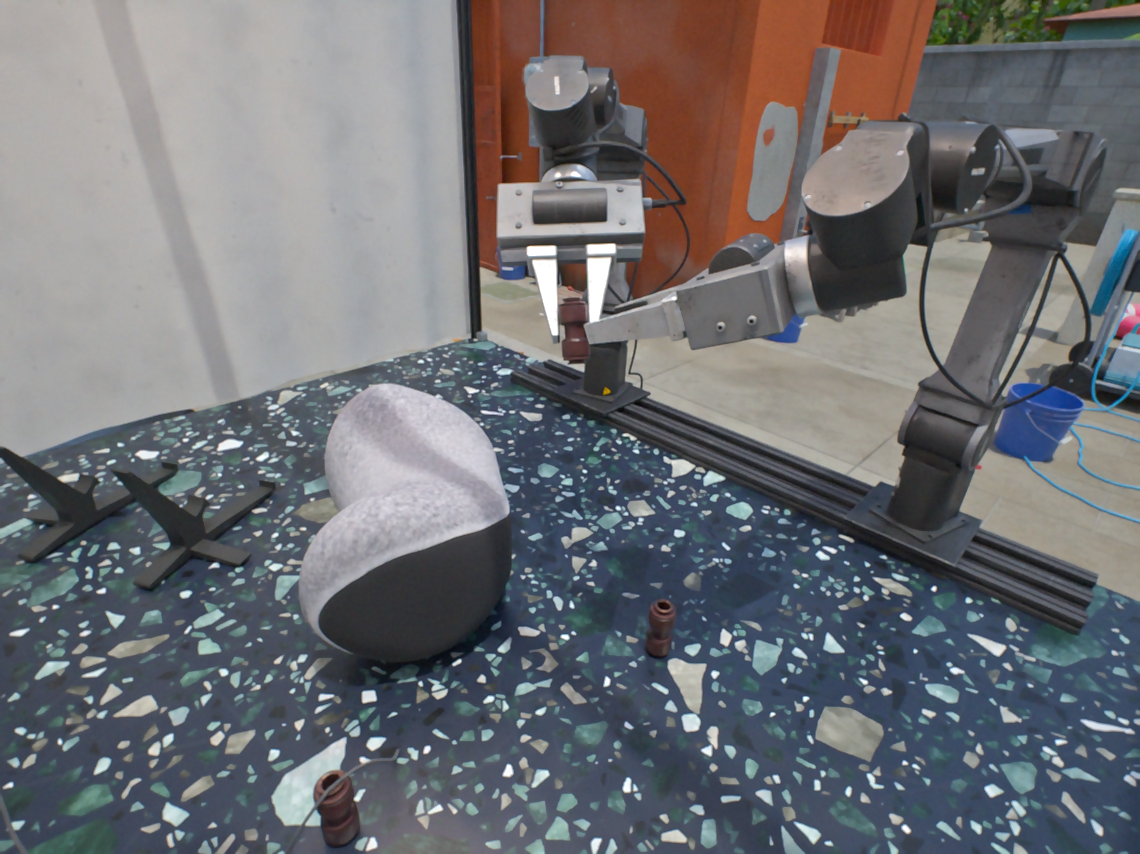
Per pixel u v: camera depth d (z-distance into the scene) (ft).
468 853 1.410
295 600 2.102
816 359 12.327
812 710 1.786
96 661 1.847
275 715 1.707
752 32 11.168
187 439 3.057
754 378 11.306
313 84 3.244
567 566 2.310
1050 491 8.151
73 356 2.929
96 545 2.319
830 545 2.484
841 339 13.518
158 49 2.728
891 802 1.552
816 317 14.960
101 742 1.618
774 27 11.464
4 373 2.719
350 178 3.595
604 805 1.519
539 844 1.433
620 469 2.953
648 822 1.486
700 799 1.541
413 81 3.642
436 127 3.891
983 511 7.666
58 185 2.671
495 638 1.984
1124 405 10.818
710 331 1.360
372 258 3.883
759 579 2.285
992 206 2.050
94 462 2.837
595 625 2.050
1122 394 10.561
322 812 1.339
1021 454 8.889
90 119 2.667
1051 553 6.959
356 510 1.582
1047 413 8.454
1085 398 11.037
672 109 12.778
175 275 3.080
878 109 15.819
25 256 2.676
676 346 12.713
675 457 3.076
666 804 1.527
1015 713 1.802
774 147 12.905
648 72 12.911
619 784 1.568
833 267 1.320
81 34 2.549
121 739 1.627
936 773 1.626
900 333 14.062
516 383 3.814
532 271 1.901
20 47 2.445
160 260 3.017
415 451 2.052
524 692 1.805
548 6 14.222
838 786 1.584
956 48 26.853
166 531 2.212
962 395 2.221
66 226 2.738
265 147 3.215
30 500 2.557
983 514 7.607
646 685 1.843
